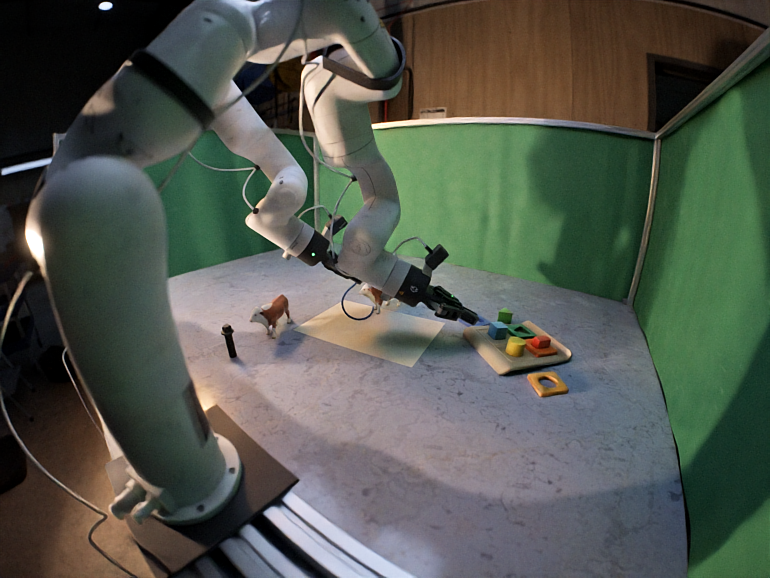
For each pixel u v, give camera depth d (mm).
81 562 457
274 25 221
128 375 155
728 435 194
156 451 177
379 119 2104
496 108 1702
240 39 183
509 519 264
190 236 1048
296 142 1353
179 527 188
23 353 1479
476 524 262
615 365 538
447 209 1185
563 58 1343
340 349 601
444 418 425
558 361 548
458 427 407
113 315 141
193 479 206
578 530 235
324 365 546
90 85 3381
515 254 1079
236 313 737
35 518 484
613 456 324
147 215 150
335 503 287
